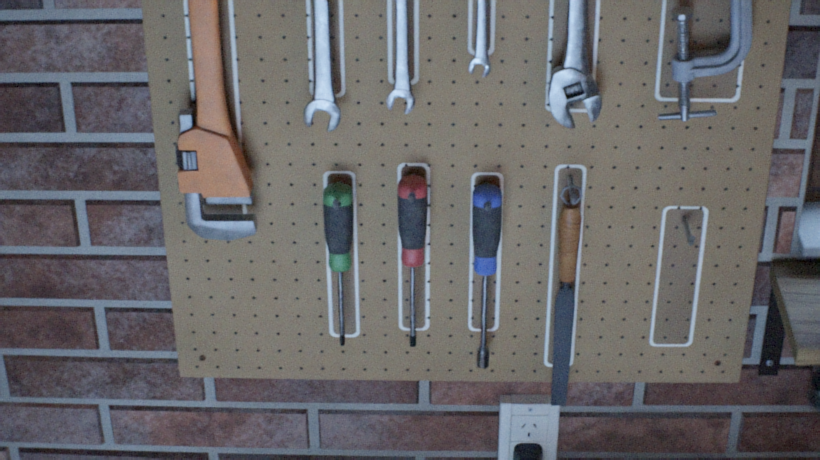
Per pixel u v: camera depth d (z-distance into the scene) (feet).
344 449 6.128
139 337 5.854
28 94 5.290
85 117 5.335
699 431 6.023
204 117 5.084
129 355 5.929
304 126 5.257
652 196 5.369
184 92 5.197
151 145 5.398
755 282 5.638
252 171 5.360
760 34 5.015
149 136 5.396
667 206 5.390
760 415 5.990
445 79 5.144
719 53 4.949
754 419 5.991
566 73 4.971
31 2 5.097
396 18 4.909
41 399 6.066
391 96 5.050
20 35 5.166
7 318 5.821
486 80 5.142
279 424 6.068
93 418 6.081
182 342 5.776
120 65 5.217
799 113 5.247
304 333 5.735
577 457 6.147
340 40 5.075
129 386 5.982
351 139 5.280
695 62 4.948
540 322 5.678
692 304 5.614
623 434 6.046
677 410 6.003
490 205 5.179
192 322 5.723
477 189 5.264
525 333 5.707
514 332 5.706
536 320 5.674
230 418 6.058
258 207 5.440
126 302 5.791
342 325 5.558
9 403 6.076
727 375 5.792
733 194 5.355
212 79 5.012
